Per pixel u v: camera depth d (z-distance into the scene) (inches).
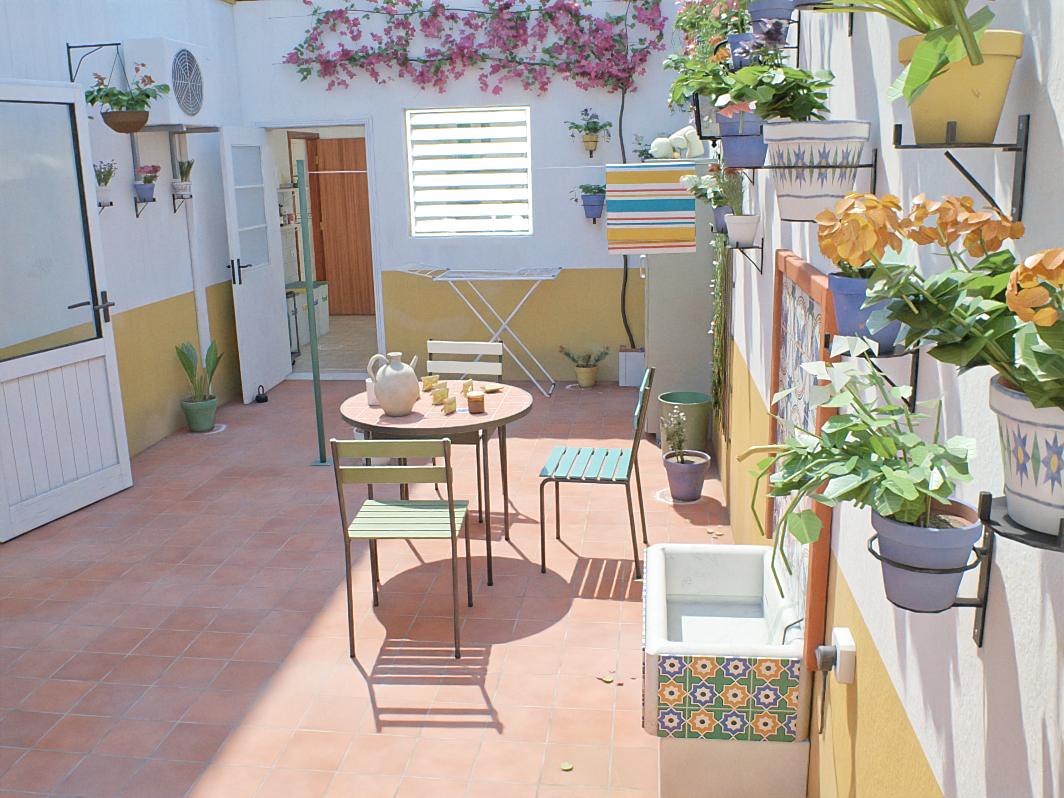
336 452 126.61
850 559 73.02
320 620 146.04
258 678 129.58
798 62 98.87
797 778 89.92
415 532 133.44
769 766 89.95
